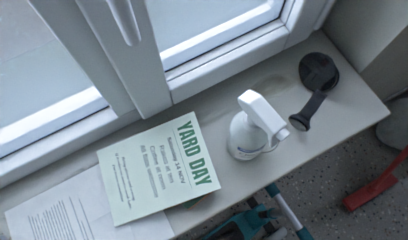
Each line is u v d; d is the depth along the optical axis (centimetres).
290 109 58.6
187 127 51.9
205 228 139.7
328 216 140.2
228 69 53.6
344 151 151.1
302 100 59.2
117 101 48.4
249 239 131.0
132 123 58.4
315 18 53.4
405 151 101.8
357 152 150.8
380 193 138.4
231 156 55.5
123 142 54.1
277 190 79.9
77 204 53.0
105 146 56.9
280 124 38.0
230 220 133.9
